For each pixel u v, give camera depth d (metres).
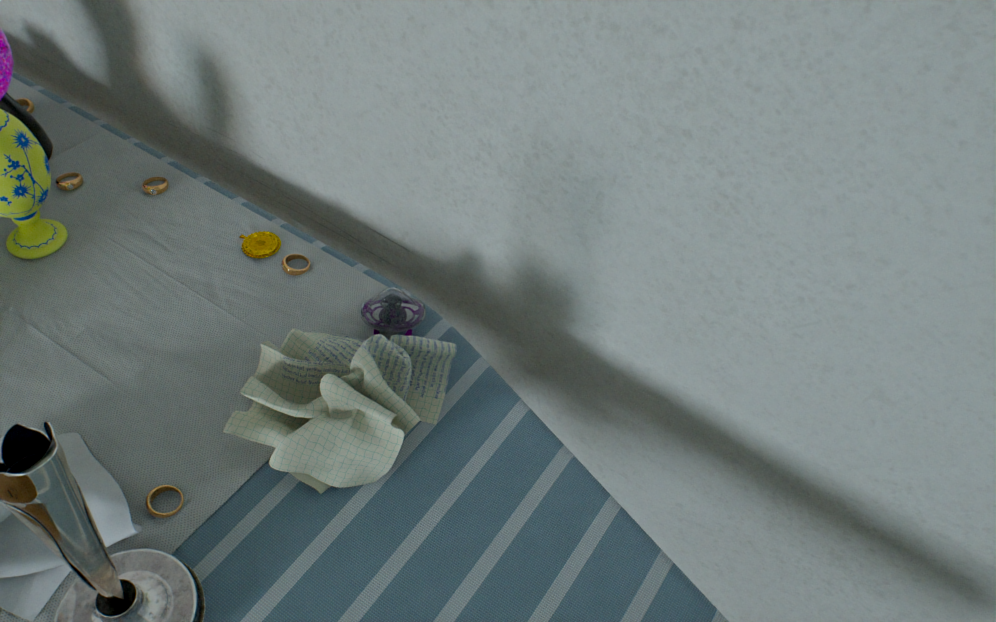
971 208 0.405
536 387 0.717
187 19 0.672
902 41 0.375
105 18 0.741
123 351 0.583
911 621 0.627
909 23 0.369
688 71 0.445
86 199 0.685
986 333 0.442
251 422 0.520
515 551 0.505
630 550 0.511
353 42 0.578
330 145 0.668
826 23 0.389
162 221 0.674
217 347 0.591
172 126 0.793
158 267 0.639
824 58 0.400
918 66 0.378
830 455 0.565
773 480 0.615
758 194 0.468
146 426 0.543
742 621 0.765
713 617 0.486
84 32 0.777
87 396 0.555
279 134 0.700
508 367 0.723
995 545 0.532
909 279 0.448
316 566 0.489
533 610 0.481
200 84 0.720
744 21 0.411
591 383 0.669
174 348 0.588
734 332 0.545
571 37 0.474
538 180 0.560
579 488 0.538
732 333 0.546
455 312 0.716
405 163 0.629
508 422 0.568
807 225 0.463
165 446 0.534
